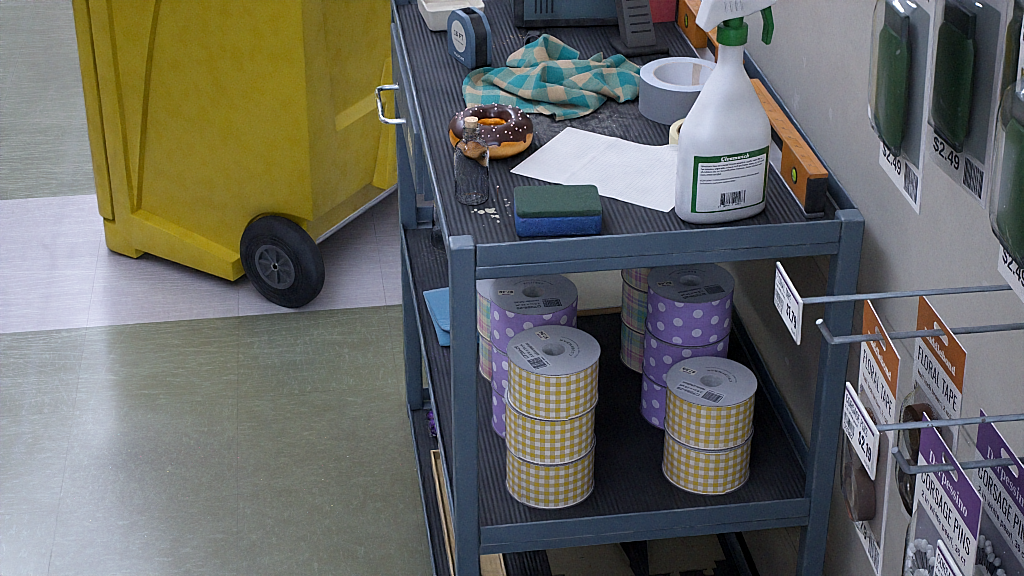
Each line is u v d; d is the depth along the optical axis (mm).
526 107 2123
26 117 4253
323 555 2723
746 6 1744
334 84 3277
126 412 3086
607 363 2305
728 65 1773
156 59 3330
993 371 1598
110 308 3416
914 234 1780
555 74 2140
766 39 1779
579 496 2026
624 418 2187
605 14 2369
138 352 3268
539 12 2360
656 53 2286
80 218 3765
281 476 2912
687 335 2086
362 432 3028
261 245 3353
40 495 2865
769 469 2089
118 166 3479
